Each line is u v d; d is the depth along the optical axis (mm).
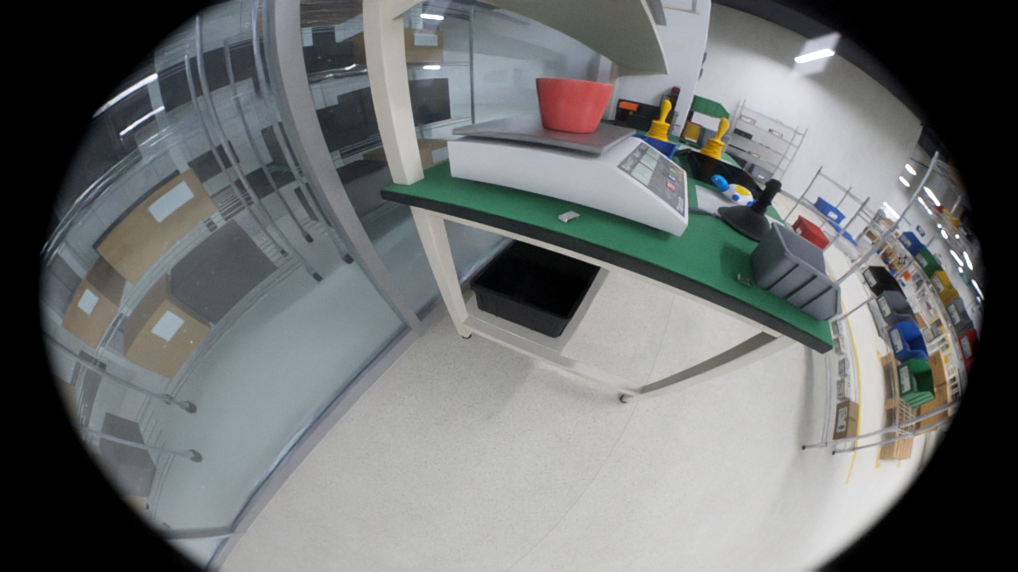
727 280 248
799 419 612
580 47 804
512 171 319
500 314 815
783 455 506
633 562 299
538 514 513
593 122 279
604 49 481
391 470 604
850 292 1227
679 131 1054
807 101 1167
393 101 243
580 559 348
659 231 306
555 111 265
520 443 708
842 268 1498
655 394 615
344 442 652
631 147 339
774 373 817
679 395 806
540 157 282
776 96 1525
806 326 198
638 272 280
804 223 1310
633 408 785
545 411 790
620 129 365
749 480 473
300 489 464
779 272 209
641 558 308
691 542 316
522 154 288
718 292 239
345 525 393
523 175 317
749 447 590
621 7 129
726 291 236
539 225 301
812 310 202
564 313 850
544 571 311
